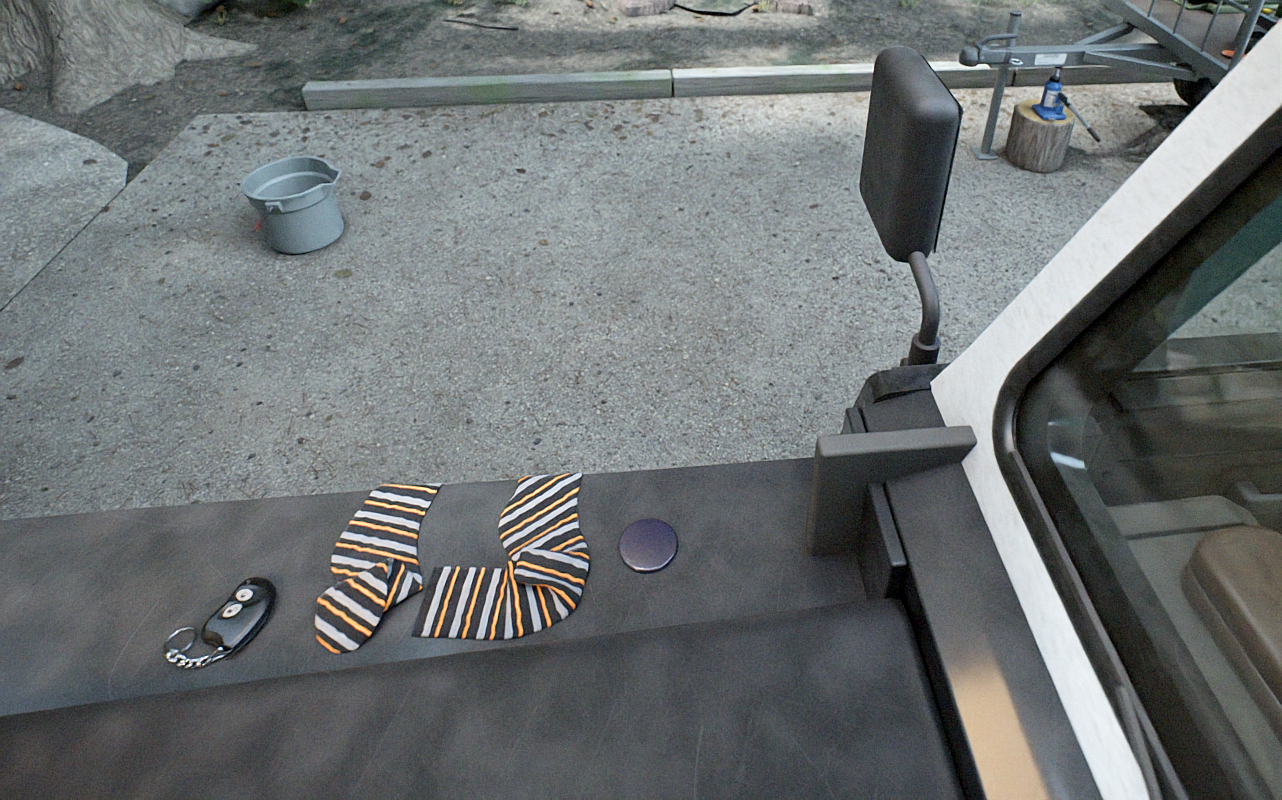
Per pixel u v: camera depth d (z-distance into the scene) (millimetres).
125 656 673
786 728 548
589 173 3355
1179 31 3159
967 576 620
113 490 2027
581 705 567
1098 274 614
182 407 2258
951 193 3278
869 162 898
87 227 2977
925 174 781
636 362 2441
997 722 537
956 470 695
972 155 3544
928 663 604
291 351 2452
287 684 595
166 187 3209
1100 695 513
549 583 711
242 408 2258
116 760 552
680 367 2423
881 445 685
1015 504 628
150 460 2105
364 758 545
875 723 548
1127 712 473
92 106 3798
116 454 2120
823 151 3550
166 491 2026
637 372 2406
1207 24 3230
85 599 713
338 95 3771
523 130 3668
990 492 658
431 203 3145
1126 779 482
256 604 698
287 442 2162
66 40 3924
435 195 3200
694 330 2566
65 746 562
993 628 585
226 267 2791
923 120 749
